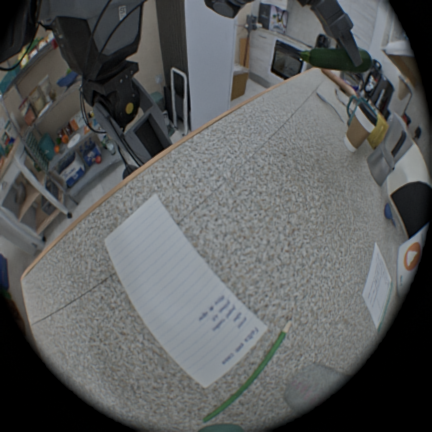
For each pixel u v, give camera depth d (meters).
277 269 0.126
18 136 0.383
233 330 0.090
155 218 0.154
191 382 0.058
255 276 0.125
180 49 0.963
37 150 0.619
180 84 1.235
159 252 0.134
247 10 1.487
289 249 0.137
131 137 0.374
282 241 0.143
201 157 0.212
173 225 0.151
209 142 0.228
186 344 0.082
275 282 0.119
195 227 0.157
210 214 0.166
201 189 0.184
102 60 0.215
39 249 0.680
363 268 0.091
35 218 0.760
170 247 0.137
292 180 0.188
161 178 0.193
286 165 0.202
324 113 0.300
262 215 0.163
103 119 0.334
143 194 0.180
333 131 0.259
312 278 0.112
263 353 0.074
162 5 0.808
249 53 2.075
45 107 0.541
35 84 0.461
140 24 0.250
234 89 1.834
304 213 0.159
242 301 0.112
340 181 0.182
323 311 0.084
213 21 0.859
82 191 1.169
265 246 0.142
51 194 0.806
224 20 0.903
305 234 0.144
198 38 0.891
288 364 0.057
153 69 1.317
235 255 0.139
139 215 0.155
